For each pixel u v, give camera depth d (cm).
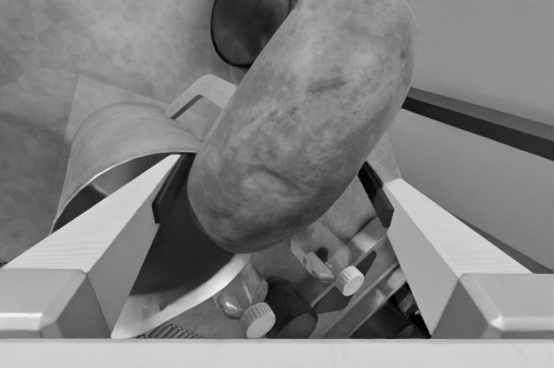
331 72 7.1
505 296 5.1
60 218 17.9
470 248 6.6
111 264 6.4
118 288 6.7
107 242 6.3
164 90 27.3
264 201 8.5
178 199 30.0
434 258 6.6
